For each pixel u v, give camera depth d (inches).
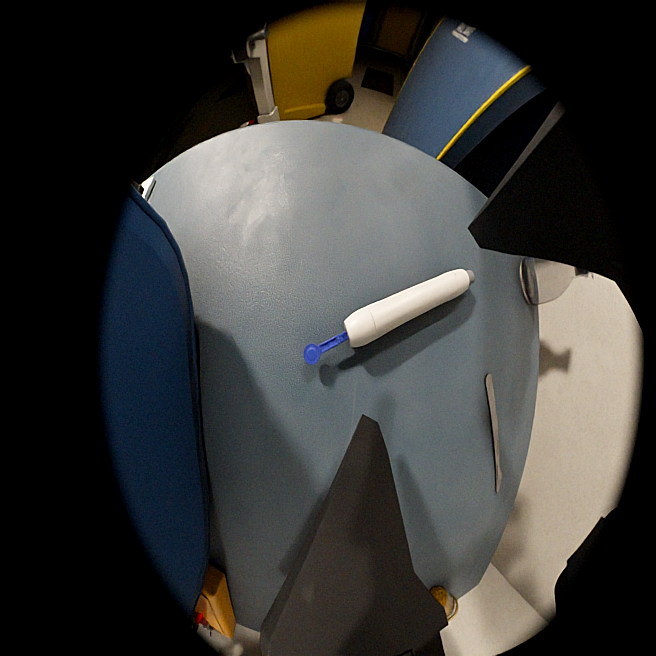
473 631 3.68
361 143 4.09
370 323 3.49
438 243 4.72
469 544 5.54
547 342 8.55
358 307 4.13
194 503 1.99
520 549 6.69
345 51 10.27
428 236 4.63
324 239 3.90
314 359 3.52
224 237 3.17
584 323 5.04
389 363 4.33
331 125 3.81
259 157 3.26
